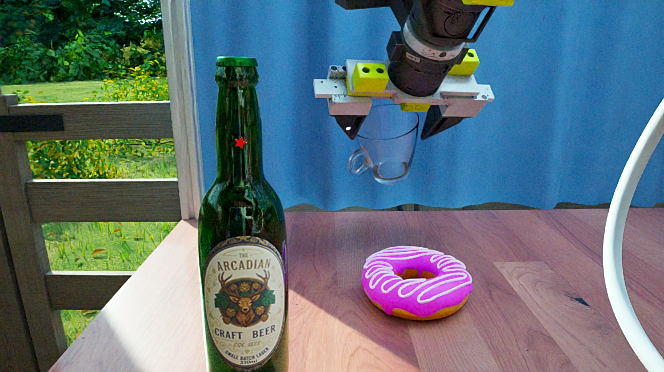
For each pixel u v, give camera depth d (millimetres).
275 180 659
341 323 383
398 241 553
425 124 533
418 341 357
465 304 410
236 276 256
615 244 184
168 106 827
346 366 328
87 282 938
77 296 948
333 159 645
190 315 395
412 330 371
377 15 607
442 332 368
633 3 595
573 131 667
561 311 394
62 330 996
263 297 265
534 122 648
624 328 170
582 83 647
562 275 460
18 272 924
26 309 949
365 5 435
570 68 614
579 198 686
